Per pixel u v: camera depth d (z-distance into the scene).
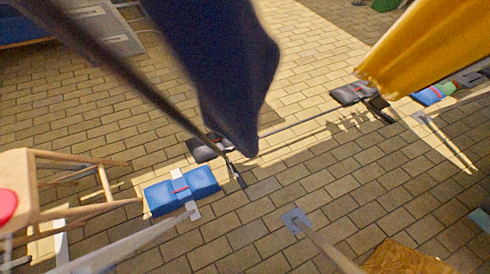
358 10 1.765
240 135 0.310
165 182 0.812
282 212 0.800
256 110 0.237
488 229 0.547
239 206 0.811
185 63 0.138
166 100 0.236
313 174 0.893
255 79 0.179
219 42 0.123
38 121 1.039
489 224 0.535
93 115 1.065
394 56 0.555
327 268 0.698
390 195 0.844
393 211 0.810
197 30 0.111
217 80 0.161
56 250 0.709
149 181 0.865
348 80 1.246
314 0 1.864
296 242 0.745
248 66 0.156
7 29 1.101
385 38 0.546
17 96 1.136
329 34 1.540
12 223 0.392
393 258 0.638
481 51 0.391
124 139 0.989
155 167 0.903
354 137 1.007
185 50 0.125
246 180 0.873
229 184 0.862
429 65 0.482
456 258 0.718
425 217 0.797
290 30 1.571
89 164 0.900
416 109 1.118
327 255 0.421
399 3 1.856
